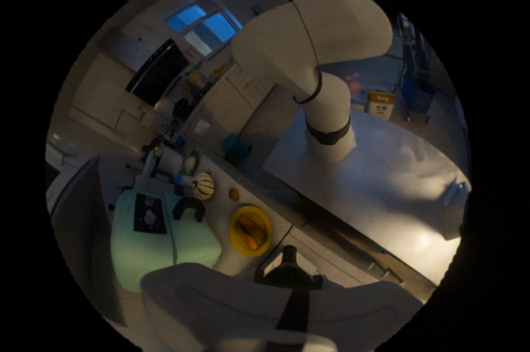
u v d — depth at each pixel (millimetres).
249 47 106
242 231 282
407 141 192
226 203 381
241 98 1465
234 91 1347
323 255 190
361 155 284
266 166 463
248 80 1391
